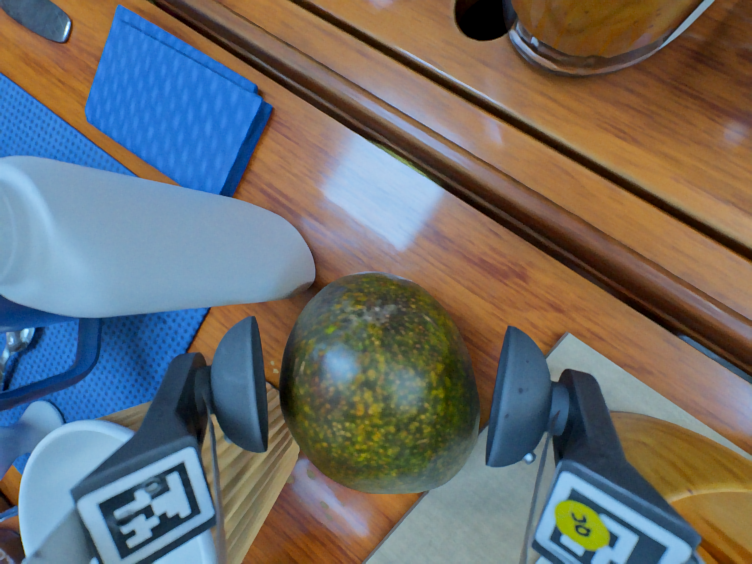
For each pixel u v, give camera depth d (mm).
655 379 130
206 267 94
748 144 117
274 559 190
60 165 73
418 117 148
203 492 66
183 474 63
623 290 132
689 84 120
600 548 56
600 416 69
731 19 115
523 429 74
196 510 65
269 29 165
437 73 145
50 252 62
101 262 67
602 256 116
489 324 146
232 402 77
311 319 98
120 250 71
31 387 146
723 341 112
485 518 149
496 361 146
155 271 78
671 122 122
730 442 122
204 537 96
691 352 126
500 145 139
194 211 100
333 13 156
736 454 87
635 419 111
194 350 194
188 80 167
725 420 125
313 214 166
